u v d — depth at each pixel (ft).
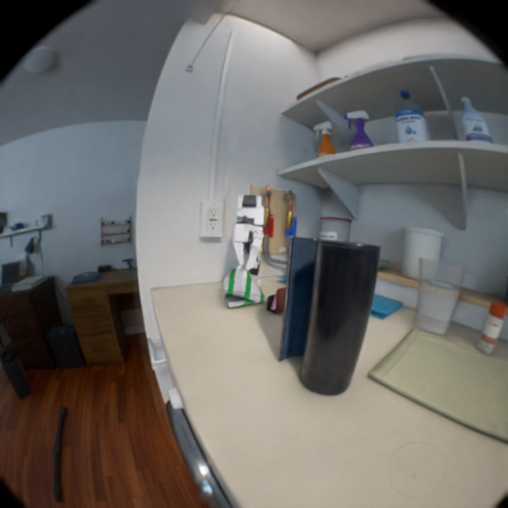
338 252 0.533
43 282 3.473
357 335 0.575
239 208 1.411
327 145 2.015
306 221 2.853
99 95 2.471
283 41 1.734
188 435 1.079
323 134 2.033
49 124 2.340
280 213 2.516
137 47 1.405
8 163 1.820
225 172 2.032
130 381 3.955
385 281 1.788
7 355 1.757
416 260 1.498
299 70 2.095
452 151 0.762
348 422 0.500
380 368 0.728
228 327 1.169
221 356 0.875
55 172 3.430
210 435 0.458
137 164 5.098
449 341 0.890
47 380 2.791
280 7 0.915
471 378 0.498
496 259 1.000
